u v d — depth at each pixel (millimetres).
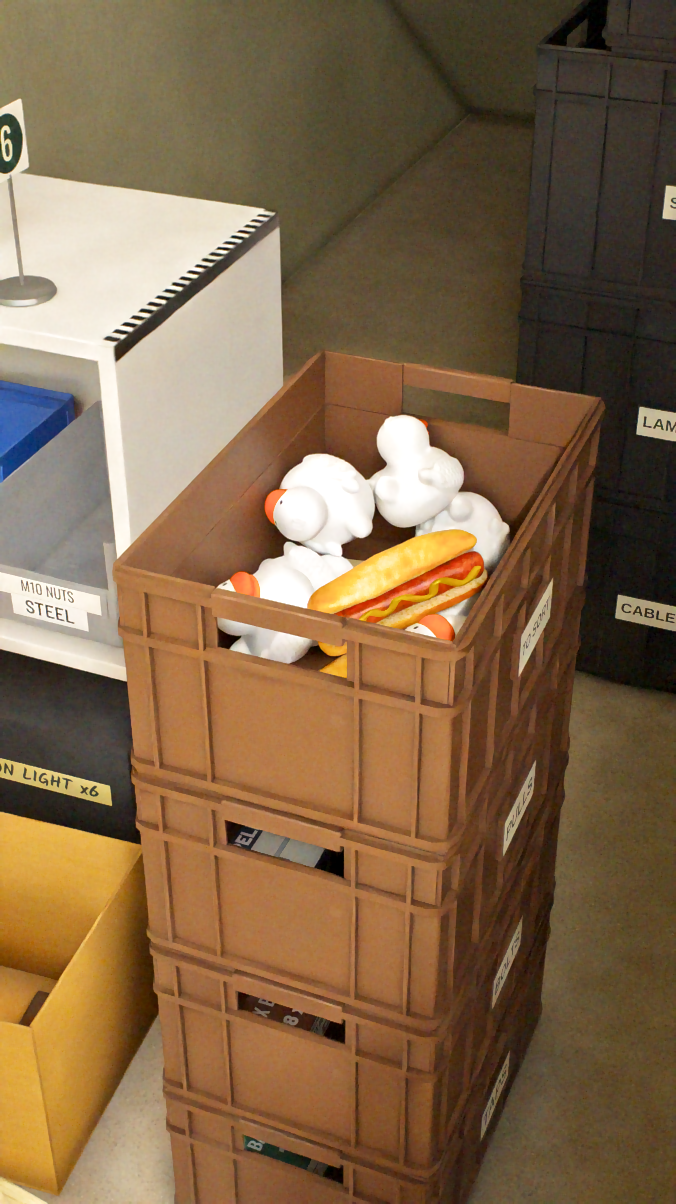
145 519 1537
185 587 1120
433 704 1087
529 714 1356
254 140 3197
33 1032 1466
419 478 1369
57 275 1534
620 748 2180
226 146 3085
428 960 1232
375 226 3778
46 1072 1512
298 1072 1374
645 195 1902
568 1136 1660
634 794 2102
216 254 1576
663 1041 1763
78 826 1846
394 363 1405
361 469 1480
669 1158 1637
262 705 1153
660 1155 1640
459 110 4381
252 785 1202
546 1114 1683
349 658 1097
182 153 2921
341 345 3239
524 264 2012
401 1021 1284
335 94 3536
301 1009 1316
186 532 1230
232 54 3023
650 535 2149
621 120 1865
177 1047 1423
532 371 2079
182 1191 1550
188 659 1157
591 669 2299
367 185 3845
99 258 1568
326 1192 1454
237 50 3039
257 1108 1426
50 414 1791
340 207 3712
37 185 1739
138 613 1151
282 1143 1429
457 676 1077
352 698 1116
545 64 1865
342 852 1434
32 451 1771
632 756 2166
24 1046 1475
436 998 1255
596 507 2158
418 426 1391
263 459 1346
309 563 1335
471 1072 1460
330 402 1453
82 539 1809
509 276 3528
